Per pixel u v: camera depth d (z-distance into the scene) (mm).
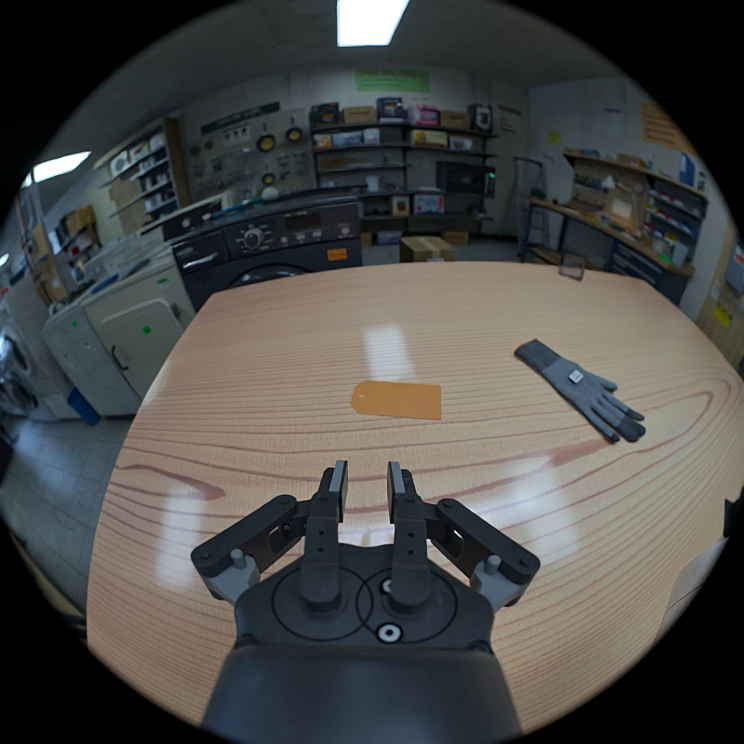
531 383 348
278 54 1165
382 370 390
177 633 119
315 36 943
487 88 1862
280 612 52
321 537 82
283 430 320
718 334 671
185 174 2381
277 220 700
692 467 167
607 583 127
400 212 3010
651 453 218
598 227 1426
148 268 721
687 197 576
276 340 467
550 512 210
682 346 382
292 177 2809
